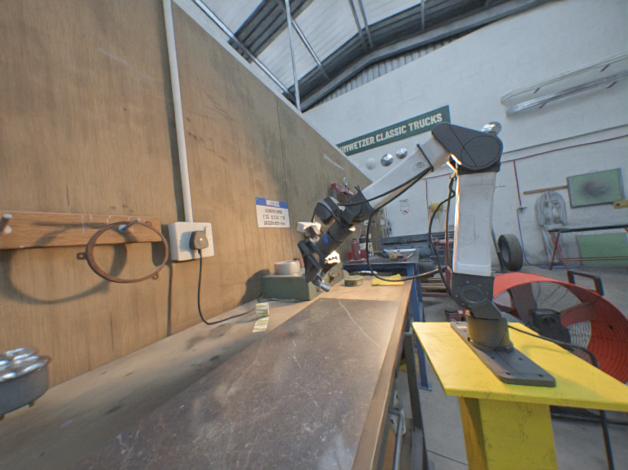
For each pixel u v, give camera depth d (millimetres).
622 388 282
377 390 295
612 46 3857
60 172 442
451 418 1160
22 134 406
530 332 437
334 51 5731
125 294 512
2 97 392
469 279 383
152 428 273
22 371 260
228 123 860
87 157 481
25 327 385
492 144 350
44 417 320
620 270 3499
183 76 709
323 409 271
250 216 912
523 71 4428
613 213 3904
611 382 294
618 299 2425
